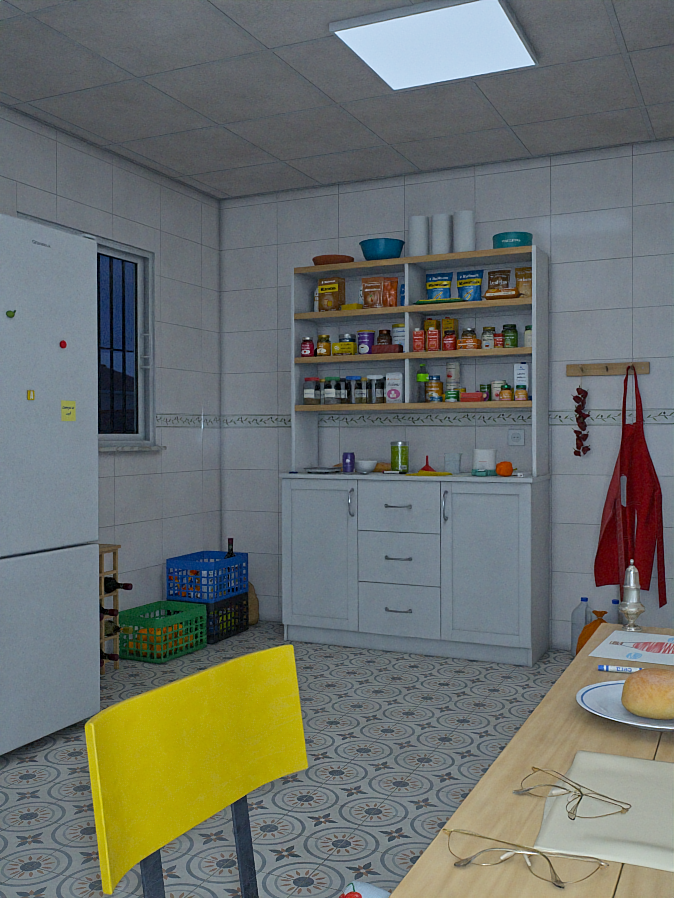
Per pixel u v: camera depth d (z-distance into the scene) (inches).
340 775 113.12
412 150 175.08
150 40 125.67
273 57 131.36
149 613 183.37
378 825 98.60
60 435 125.90
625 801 33.96
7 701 116.94
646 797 34.32
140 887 85.21
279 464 205.47
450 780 111.34
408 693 148.79
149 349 187.86
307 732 129.51
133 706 38.30
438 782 110.72
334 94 146.02
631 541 169.71
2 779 112.10
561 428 177.91
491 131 164.18
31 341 120.77
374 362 194.25
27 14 117.43
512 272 181.72
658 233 169.60
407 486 174.48
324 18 119.26
